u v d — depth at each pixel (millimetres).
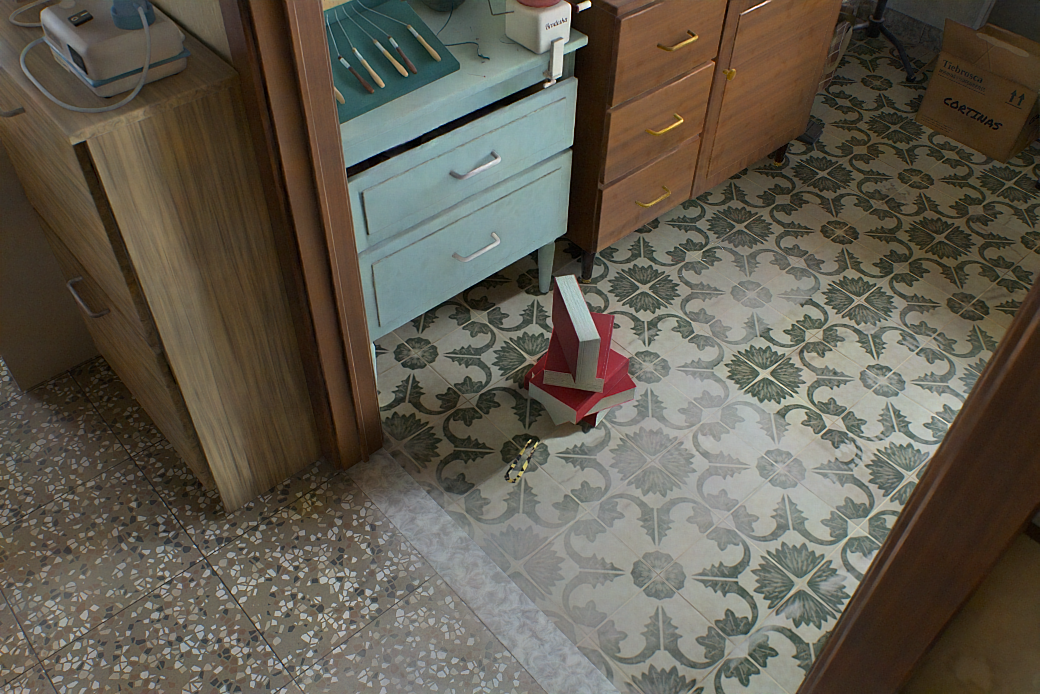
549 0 1751
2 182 1797
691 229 2572
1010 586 686
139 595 1753
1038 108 2742
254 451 1826
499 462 1993
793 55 2383
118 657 1667
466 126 1780
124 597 1750
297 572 1796
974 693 774
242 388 1701
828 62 3000
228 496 1850
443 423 2065
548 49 1795
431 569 1807
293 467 1943
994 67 2703
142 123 1267
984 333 2310
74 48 1212
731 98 2292
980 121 2826
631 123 2064
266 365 1710
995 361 601
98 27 1231
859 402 2139
